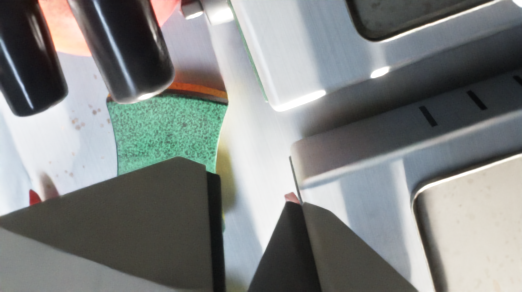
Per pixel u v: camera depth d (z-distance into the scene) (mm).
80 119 652
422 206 582
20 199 665
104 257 85
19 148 655
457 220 586
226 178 667
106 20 329
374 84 653
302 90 561
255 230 678
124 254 87
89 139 656
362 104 657
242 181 668
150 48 335
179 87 635
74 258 74
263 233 679
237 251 681
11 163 658
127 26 330
